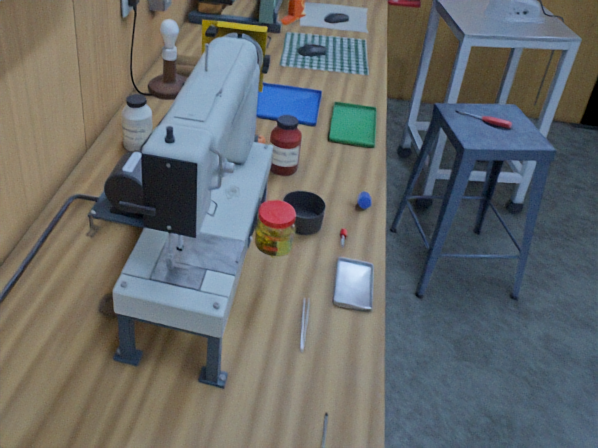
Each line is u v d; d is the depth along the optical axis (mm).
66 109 1422
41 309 1127
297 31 2253
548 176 3003
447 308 2284
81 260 1236
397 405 1943
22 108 1221
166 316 940
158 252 1020
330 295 1164
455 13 2520
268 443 915
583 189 2917
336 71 1975
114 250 1262
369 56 2076
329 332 1090
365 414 956
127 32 1743
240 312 1127
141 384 997
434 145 2620
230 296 958
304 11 2422
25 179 1277
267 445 912
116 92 1728
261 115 1715
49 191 1398
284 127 1433
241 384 999
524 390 1994
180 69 1924
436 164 2646
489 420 1903
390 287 2370
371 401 976
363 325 1104
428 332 2189
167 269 987
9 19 1125
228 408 963
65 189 1434
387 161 3097
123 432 927
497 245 2579
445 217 2162
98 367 1023
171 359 1038
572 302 2316
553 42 2331
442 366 2068
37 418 945
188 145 850
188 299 934
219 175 887
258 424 940
